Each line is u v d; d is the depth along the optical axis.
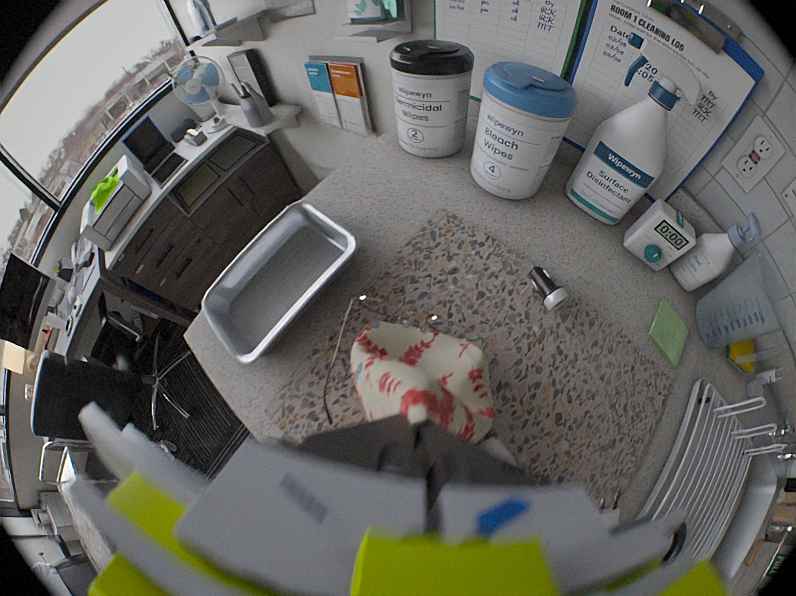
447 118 0.301
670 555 0.105
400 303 0.293
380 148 0.390
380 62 0.418
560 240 0.314
